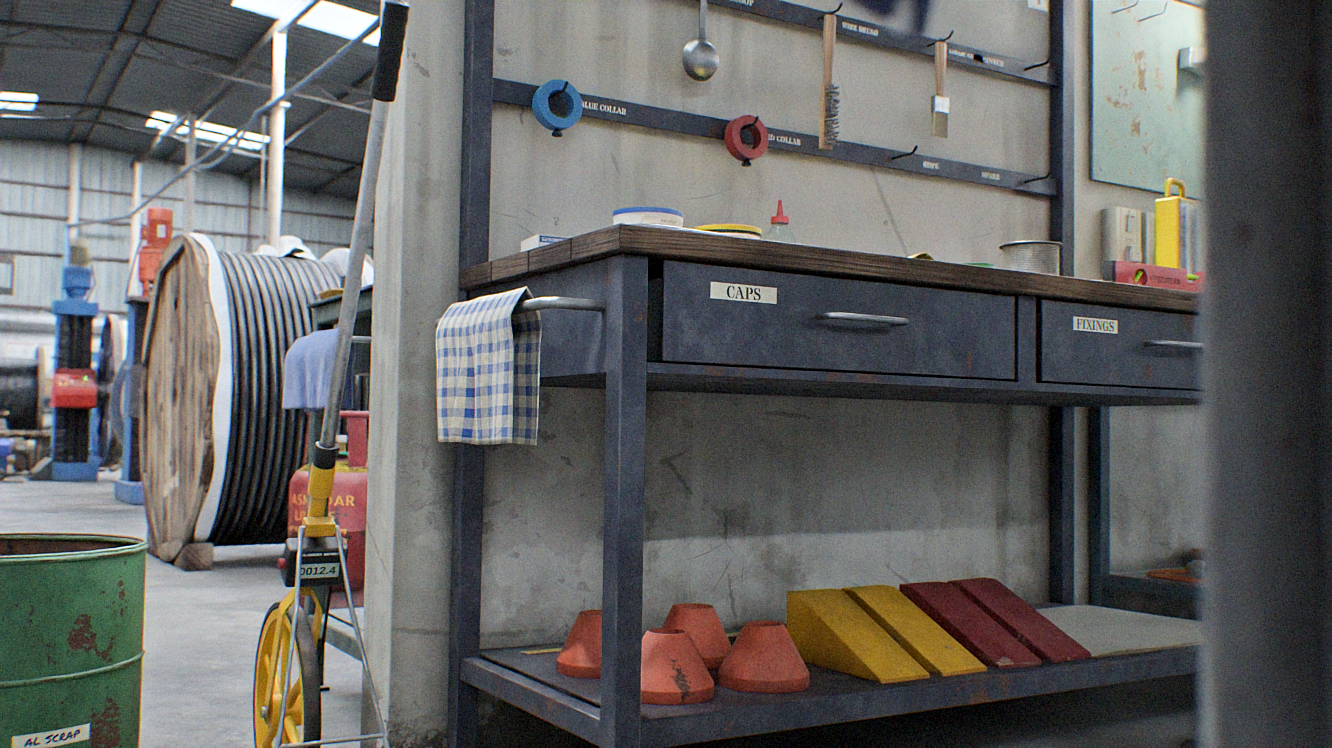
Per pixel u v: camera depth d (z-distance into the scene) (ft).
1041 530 9.180
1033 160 9.266
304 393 8.043
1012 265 6.940
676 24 7.612
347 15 53.031
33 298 78.829
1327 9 1.083
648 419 7.412
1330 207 1.073
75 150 79.699
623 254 5.160
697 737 5.292
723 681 5.848
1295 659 1.044
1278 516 1.038
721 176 7.753
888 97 8.517
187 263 16.727
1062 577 9.081
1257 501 1.023
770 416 7.893
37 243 79.054
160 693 8.507
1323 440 1.071
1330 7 1.080
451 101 6.810
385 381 6.767
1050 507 9.202
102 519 24.451
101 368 43.743
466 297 6.668
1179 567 9.938
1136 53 9.875
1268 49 1.053
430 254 6.716
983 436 8.893
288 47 58.045
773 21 8.010
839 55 8.296
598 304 5.282
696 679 5.513
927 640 6.477
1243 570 1.010
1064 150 9.240
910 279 5.921
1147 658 6.876
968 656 6.433
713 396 7.666
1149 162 9.916
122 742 4.868
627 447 5.138
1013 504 9.033
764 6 7.852
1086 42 9.629
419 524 6.633
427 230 6.711
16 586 4.484
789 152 8.044
